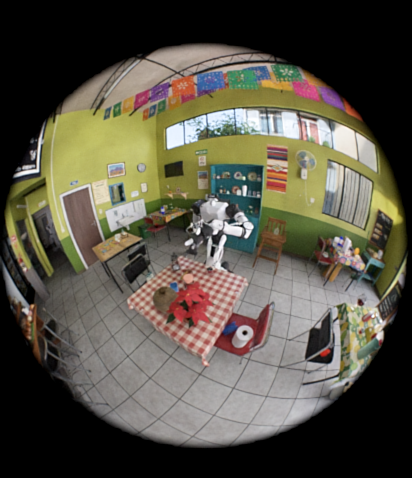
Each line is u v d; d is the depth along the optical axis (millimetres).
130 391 491
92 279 2006
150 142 2816
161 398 515
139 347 1053
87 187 1884
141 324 1354
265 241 2122
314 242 2132
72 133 765
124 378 623
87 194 1950
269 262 2456
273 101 1042
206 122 2088
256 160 2080
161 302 744
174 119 2291
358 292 1108
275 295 1710
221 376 799
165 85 551
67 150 927
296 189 1924
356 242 1376
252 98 1205
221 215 1167
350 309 501
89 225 2230
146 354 988
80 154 1294
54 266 2193
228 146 2197
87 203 2026
